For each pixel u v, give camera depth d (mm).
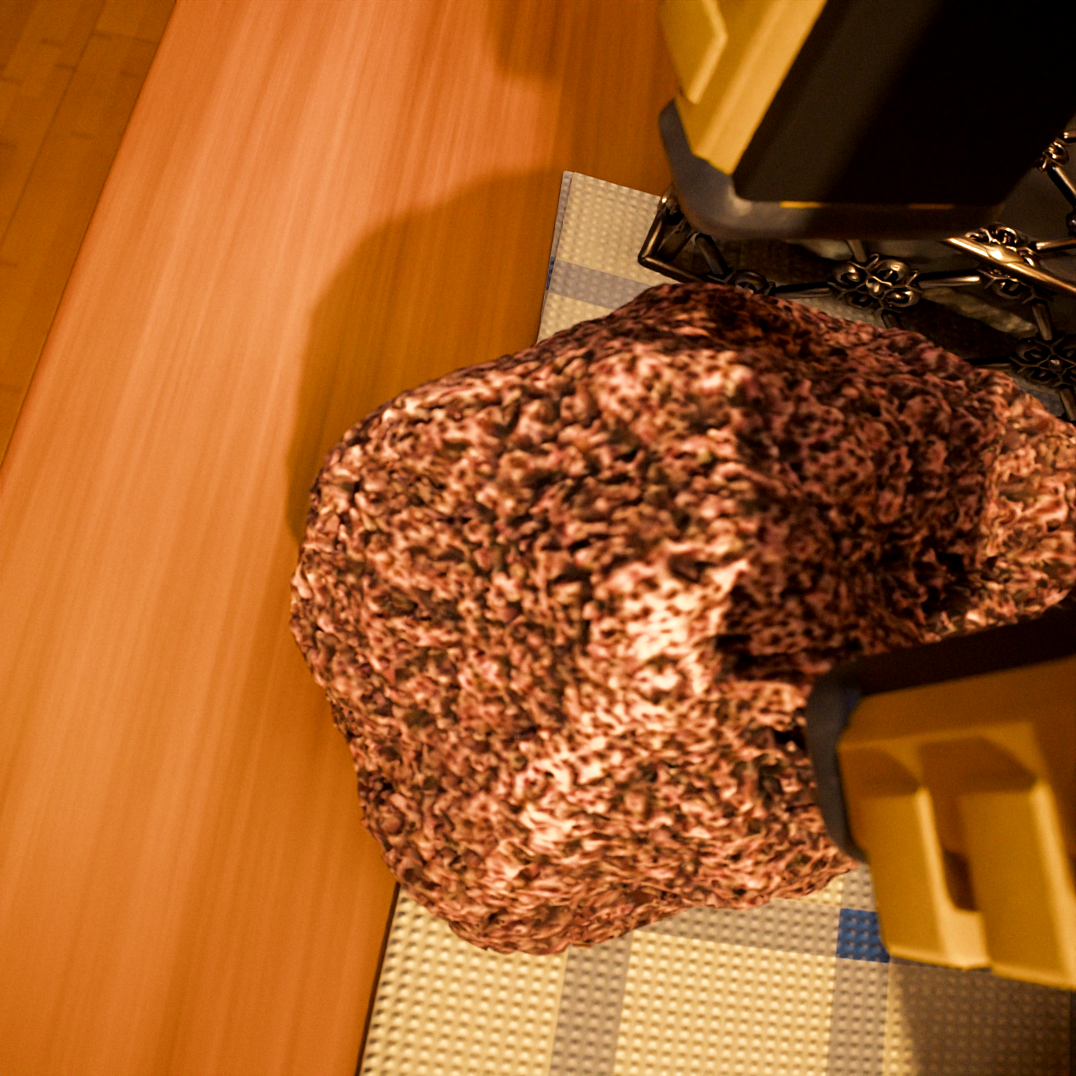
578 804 110
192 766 136
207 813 135
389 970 130
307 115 178
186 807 134
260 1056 126
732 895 119
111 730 135
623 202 184
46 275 1171
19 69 1260
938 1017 145
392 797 122
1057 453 124
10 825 129
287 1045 127
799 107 83
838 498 106
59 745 133
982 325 193
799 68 81
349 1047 128
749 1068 136
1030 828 61
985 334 192
